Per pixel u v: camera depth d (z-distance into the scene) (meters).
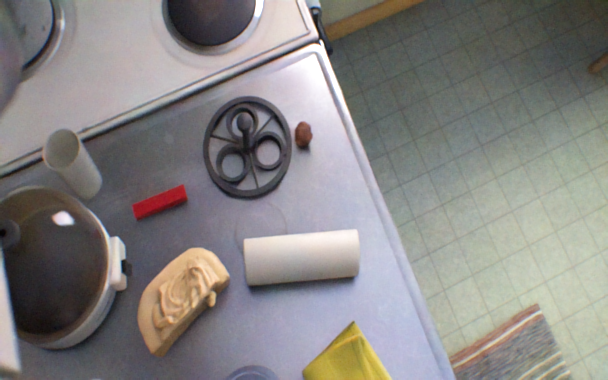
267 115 0.808
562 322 1.614
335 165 0.784
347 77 1.867
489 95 1.846
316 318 0.717
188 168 0.782
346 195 0.770
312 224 0.757
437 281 1.651
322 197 0.769
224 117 0.807
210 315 0.718
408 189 1.742
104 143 0.793
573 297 1.637
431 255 1.676
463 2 1.962
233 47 0.844
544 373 1.562
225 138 0.788
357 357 0.682
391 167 1.765
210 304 0.682
